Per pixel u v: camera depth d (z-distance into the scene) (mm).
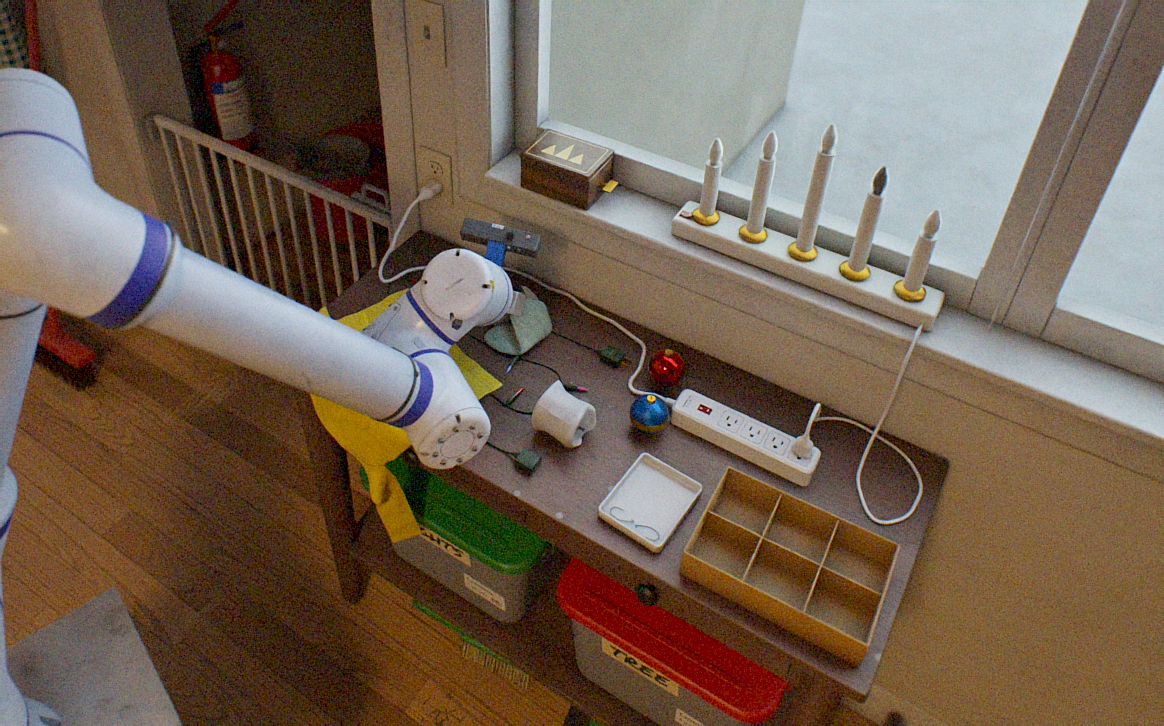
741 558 1245
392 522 1581
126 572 2049
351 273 2864
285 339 988
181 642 1921
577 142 1566
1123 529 1281
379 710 1812
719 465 1371
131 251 846
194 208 2406
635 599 1520
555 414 1369
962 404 1329
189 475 2257
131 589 2017
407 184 1787
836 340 1390
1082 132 1123
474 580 1701
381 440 1438
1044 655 1476
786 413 1451
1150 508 1242
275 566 2061
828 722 1210
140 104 2280
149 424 2385
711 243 1438
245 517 2162
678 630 1477
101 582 2030
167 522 2151
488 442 1401
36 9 2133
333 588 2019
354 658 1894
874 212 1276
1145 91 1063
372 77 3208
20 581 2032
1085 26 1064
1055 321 1264
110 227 834
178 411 2419
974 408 1321
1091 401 1199
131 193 2491
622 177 1575
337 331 1054
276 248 2962
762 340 1483
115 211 849
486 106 1566
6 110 881
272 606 1985
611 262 1589
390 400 1107
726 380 1507
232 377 2516
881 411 1418
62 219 799
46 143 851
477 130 1605
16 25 2254
